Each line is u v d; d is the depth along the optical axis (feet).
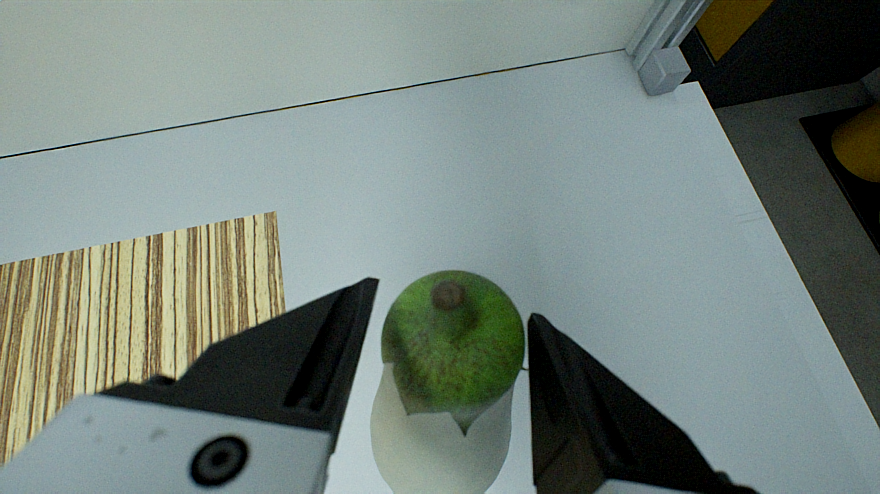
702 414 0.855
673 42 1.056
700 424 0.849
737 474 0.819
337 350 0.301
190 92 0.964
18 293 0.915
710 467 0.271
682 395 0.867
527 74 1.141
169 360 0.872
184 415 0.199
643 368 0.884
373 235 0.975
